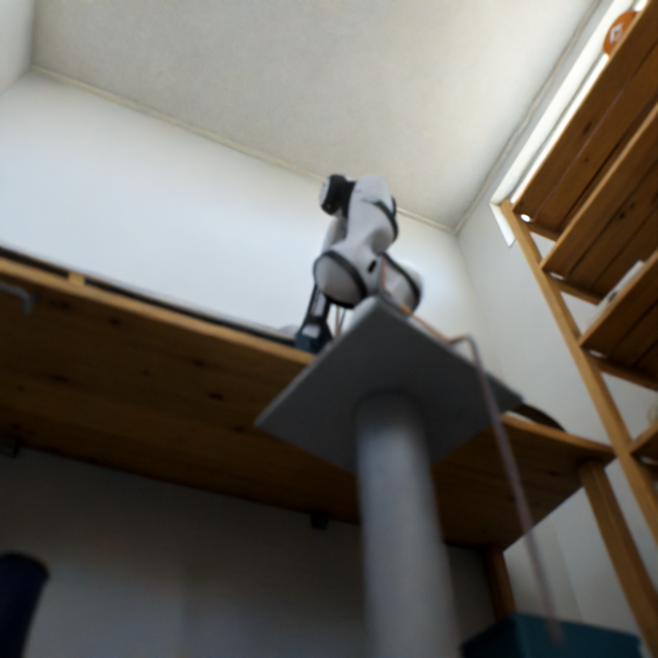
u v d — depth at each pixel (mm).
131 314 960
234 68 2398
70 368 1050
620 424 1138
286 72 2409
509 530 1448
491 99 2479
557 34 2291
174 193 2152
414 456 782
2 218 1686
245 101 2491
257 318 1837
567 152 1622
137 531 1197
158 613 1097
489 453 1221
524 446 1205
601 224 1431
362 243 1141
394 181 2745
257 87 2451
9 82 2195
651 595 1012
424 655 585
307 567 1297
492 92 2458
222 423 1157
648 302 1211
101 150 2157
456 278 2592
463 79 2423
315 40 2323
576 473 1275
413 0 2219
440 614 625
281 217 2348
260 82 2437
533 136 2456
